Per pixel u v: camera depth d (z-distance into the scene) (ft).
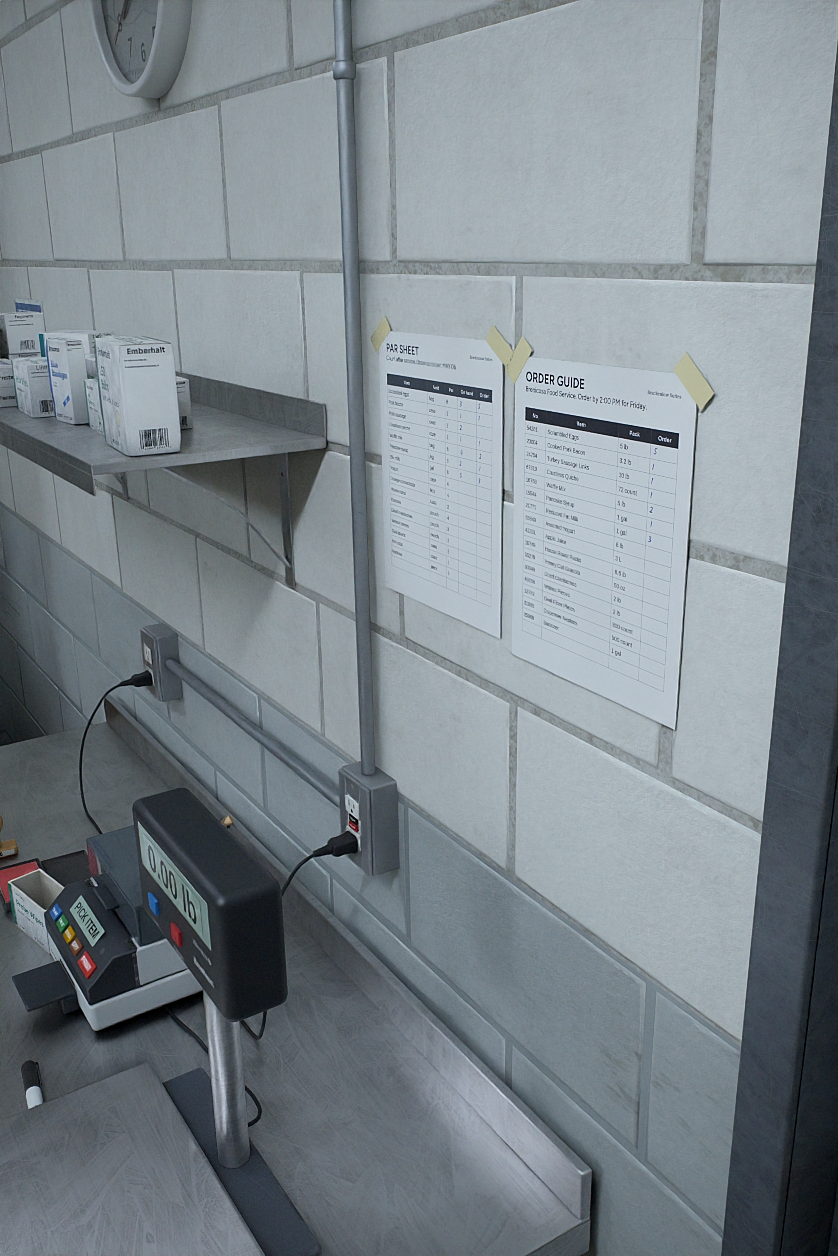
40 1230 3.323
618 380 2.851
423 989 4.472
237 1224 3.333
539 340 3.099
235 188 4.533
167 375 3.901
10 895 5.216
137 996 4.548
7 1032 4.541
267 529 4.907
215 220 4.763
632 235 2.728
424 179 3.414
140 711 7.137
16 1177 3.515
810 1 2.201
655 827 3.073
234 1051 3.501
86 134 5.941
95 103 5.721
